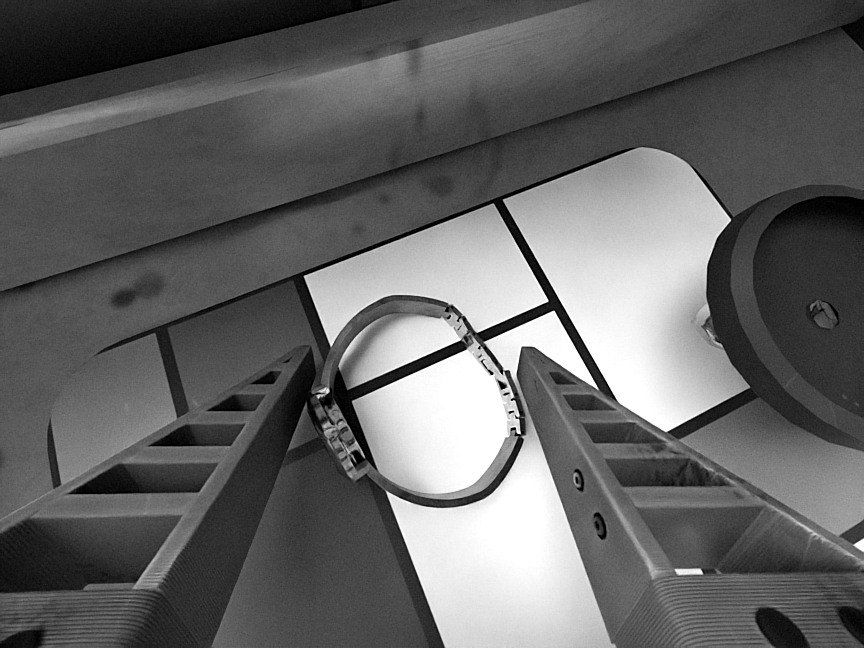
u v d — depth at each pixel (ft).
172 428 0.215
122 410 0.340
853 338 0.272
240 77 0.274
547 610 0.309
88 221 0.331
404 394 0.354
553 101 0.428
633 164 0.443
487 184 0.442
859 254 0.291
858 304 0.280
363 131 0.358
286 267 0.401
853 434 0.223
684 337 0.383
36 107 0.252
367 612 0.303
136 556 0.179
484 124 0.418
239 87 0.276
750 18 0.430
